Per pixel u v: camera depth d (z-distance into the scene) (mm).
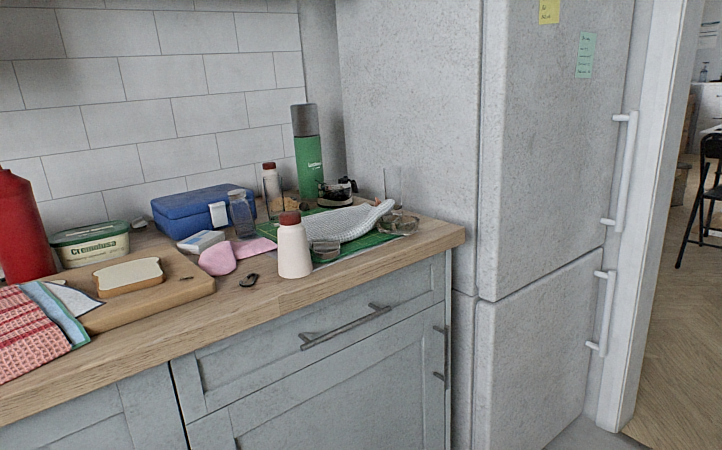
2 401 507
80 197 1040
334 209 1134
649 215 1269
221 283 758
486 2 891
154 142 1109
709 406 1611
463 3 929
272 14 1214
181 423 693
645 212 1269
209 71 1149
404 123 1160
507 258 1057
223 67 1168
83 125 1012
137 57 1045
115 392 621
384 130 1231
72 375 546
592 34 1057
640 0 1162
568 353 1383
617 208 1258
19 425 559
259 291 719
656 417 1579
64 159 1005
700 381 1736
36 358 560
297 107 1132
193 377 687
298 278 756
